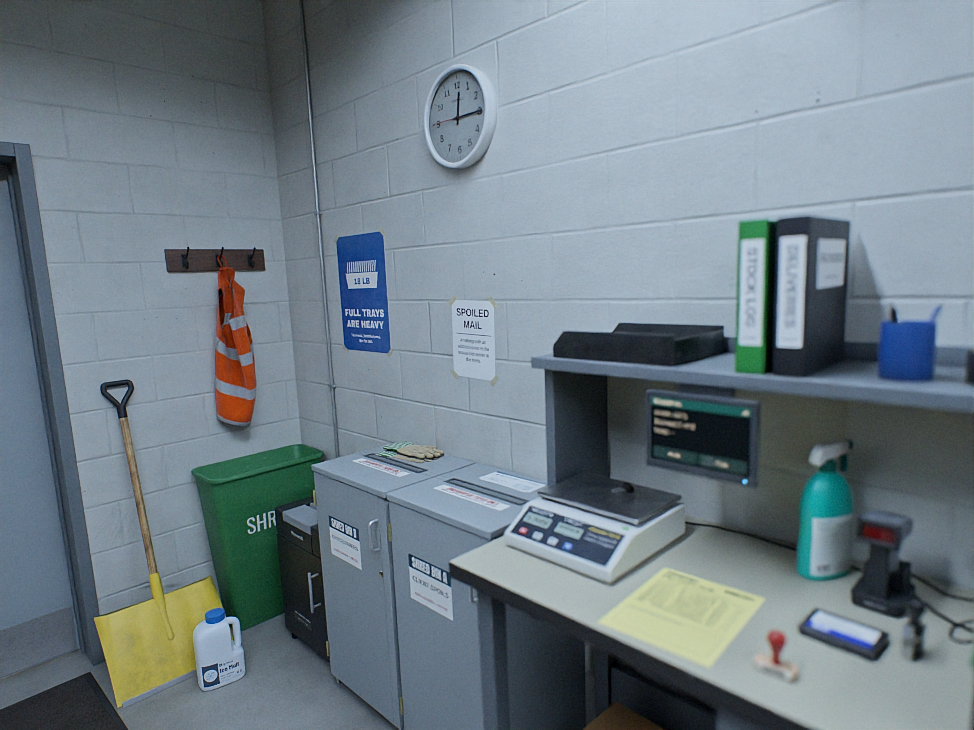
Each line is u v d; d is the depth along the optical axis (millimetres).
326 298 2828
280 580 2925
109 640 2396
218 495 2658
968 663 997
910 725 869
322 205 2755
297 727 2196
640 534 1353
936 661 1005
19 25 2271
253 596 2836
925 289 1209
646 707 1735
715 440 1231
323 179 2720
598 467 1766
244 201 2910
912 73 1177
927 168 1181
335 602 2302
